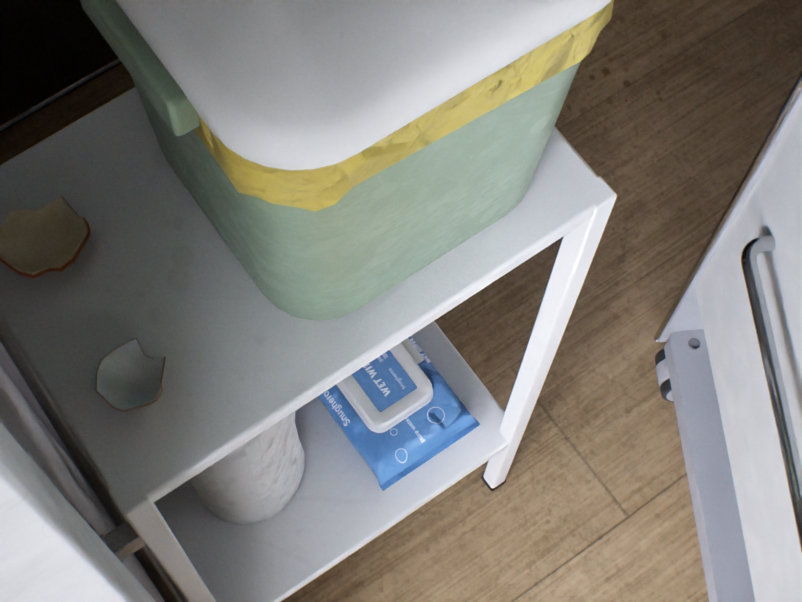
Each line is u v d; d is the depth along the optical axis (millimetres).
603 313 1320
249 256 620
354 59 469
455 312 1316
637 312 1322
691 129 1409
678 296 1120
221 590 1041
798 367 863
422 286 671
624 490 1248
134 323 658
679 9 1473
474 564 1216
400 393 1062
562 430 1270
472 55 478
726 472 1138
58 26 1194
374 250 595
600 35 1454
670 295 1330
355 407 1066
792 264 859
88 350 652
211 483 945
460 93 496
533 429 1270
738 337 987
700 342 1186
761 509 961
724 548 1111
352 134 466
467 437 1098
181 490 1072
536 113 575
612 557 1222
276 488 1002
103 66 1291
